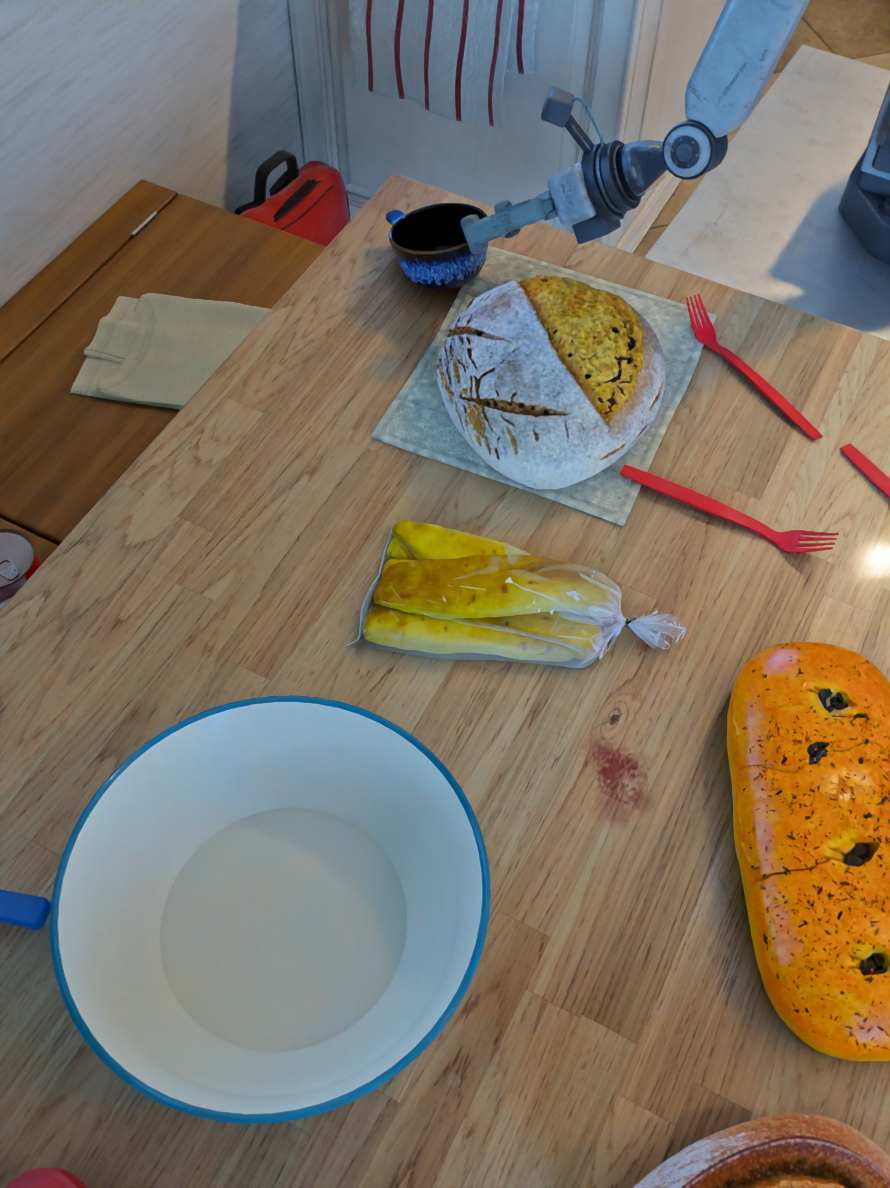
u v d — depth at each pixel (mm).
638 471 1062
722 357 1161
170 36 1732
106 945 782
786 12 920
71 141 1632
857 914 778
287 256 1697
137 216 1747
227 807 861
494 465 1037
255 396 1127
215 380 1138
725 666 956
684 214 1370
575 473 1023
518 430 1011
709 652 964
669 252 1331
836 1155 690
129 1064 704
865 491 1064
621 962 818
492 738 917
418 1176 739
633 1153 748
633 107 1863
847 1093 769
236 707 835
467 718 927
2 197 1555
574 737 918
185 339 1580
